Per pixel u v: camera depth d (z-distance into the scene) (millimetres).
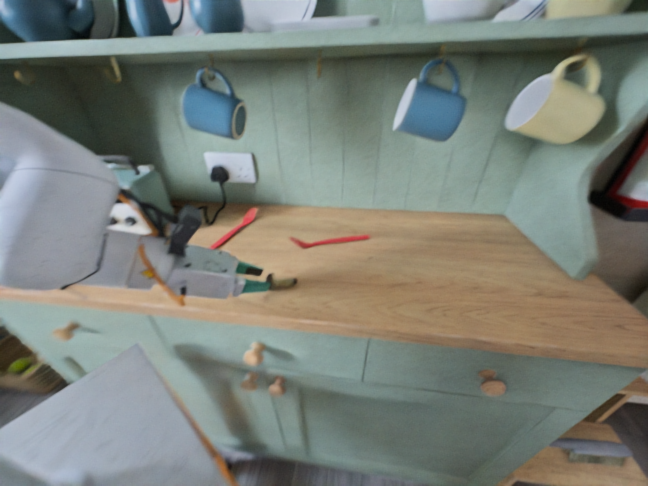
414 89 394
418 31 349
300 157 692
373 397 542
